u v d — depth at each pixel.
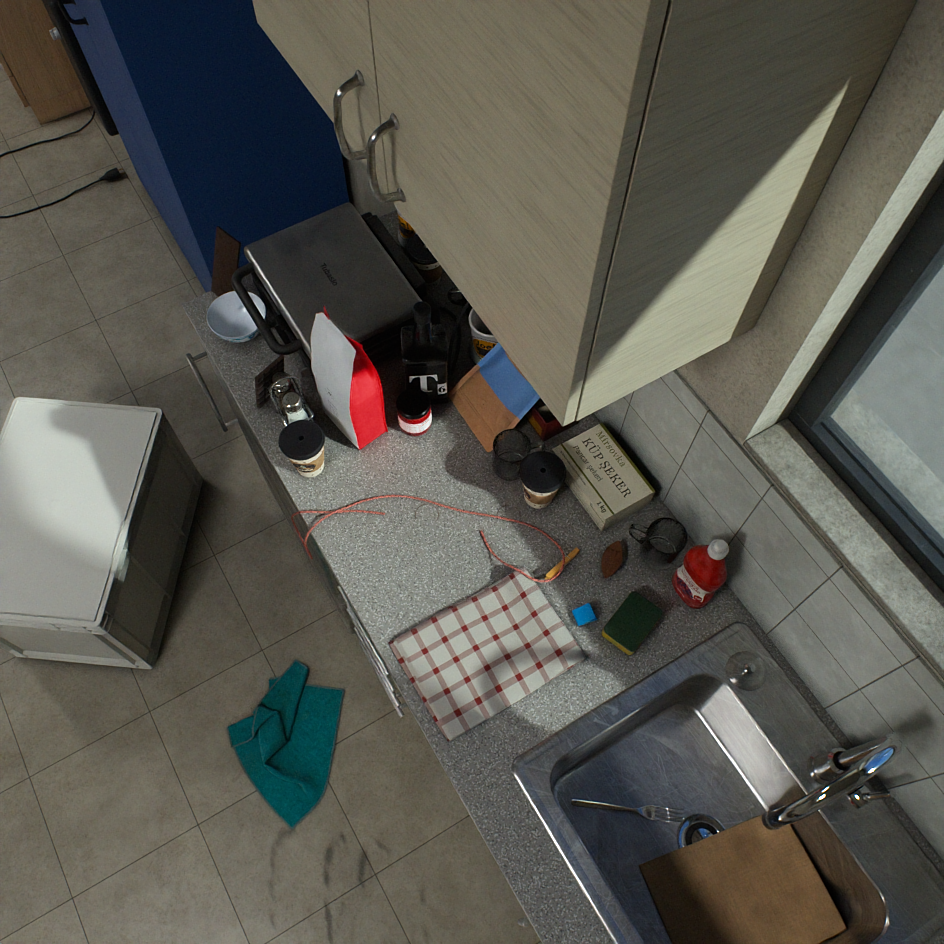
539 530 1.643
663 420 1.511
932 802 1.329
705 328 1.079
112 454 2.265
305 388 1.794
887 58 0.795
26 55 3.175
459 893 2.171
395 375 1.808
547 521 1.656
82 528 2.170
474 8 0.791
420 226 1.211
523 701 1.502
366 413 1.624
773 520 1.347
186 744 2.337
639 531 1.646
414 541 1.638
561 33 0.689
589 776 1.606
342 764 2.312
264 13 1.389
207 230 2.379
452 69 0.890
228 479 2.700
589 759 1.618
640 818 1.573
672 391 1.435
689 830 1.563
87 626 2.055
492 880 2.184
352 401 1.569
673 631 1.557
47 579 2.109
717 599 1.584
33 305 3.010
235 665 2.434
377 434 1.716
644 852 1.547
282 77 2.119
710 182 0.806
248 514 2.645
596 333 0.933
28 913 2.154
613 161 0.710
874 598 1.221
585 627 1.561
